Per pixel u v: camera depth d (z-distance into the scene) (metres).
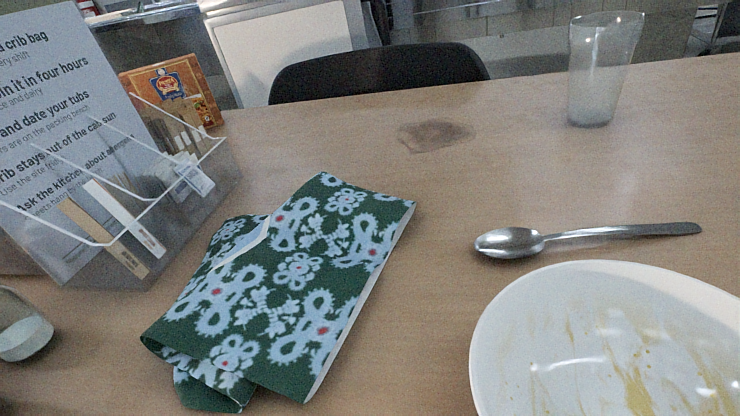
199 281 0.324
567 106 0.530
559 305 0.231
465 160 0.462
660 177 0.370
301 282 0.318
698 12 3.162
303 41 1.397
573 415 0.204
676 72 0.556
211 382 0.258
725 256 0.282
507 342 0.219
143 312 0.348
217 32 1.358
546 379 0.221
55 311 0.372
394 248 0.357
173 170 0.481
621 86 0.551
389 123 0.592
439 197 0.409
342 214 0.369
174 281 0.376
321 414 0.242
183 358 0.279
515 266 0.312
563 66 2.714
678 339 0.209
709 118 0.439
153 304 0.355
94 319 0.353
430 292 0.306
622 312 0.224
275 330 0.282
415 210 0.398
